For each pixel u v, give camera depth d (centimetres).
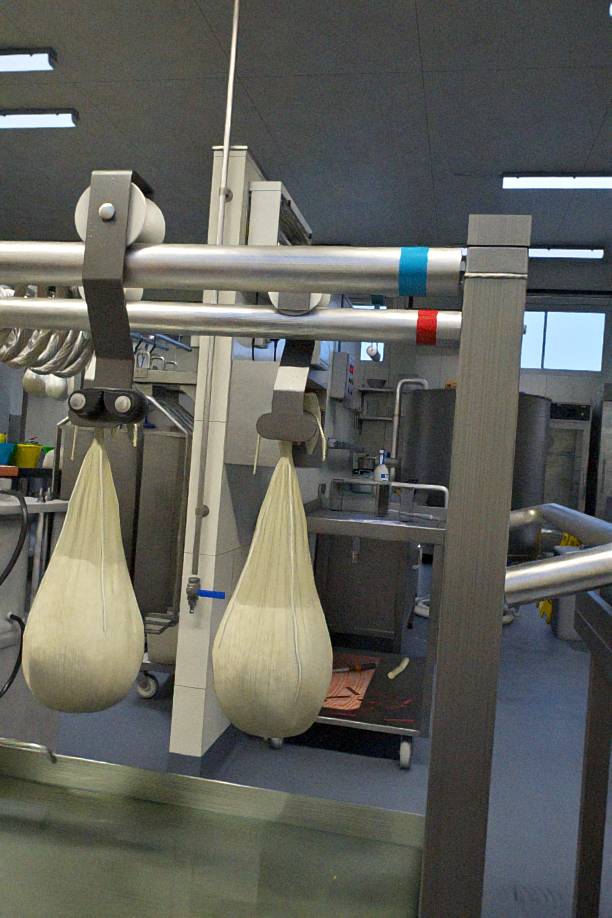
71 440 242.5
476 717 49.7
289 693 89.5
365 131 546.9
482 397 50.1
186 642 229.5
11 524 209.8
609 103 480.3
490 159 579.5
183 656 229.6
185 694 229.2
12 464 453.3
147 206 75.0
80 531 98.7
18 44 461.8
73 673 94.4
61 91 519.7
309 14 408.3
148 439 236.7
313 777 247.7
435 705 50.3
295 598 92.3
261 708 89.5
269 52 449.7
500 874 196.3
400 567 378.8
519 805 238.2
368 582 385.8
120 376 74.0
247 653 89.8
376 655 351.9
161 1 406.4
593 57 429.4
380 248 67.0
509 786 252.1
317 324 94.7
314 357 337.3
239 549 252.7
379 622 384.3
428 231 766.9
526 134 532.6
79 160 644.3
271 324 96.0
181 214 771.2
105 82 502.1
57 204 768.7
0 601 208.1
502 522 49.7
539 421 509.0
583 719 328.4
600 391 773.3
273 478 96.4
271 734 91.6
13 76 503.2
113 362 74.3
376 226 763.2
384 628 383.7
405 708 277.9
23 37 453.3
